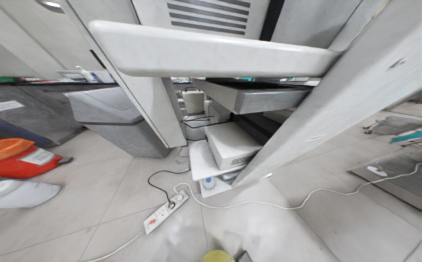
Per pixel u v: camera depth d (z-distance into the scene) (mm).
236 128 350
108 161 880
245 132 326
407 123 1095
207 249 439
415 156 803
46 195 594
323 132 172
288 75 89
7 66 946
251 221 524
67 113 1138
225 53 61
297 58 77
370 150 1041
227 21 134
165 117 265
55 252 428
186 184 700
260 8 133
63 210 560
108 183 702
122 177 744
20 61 945
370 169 715
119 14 124
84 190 658
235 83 471
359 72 78
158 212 529
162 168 818
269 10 136
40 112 971
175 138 345
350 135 1306
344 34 194
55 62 1202
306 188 682
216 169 307
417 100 3075
